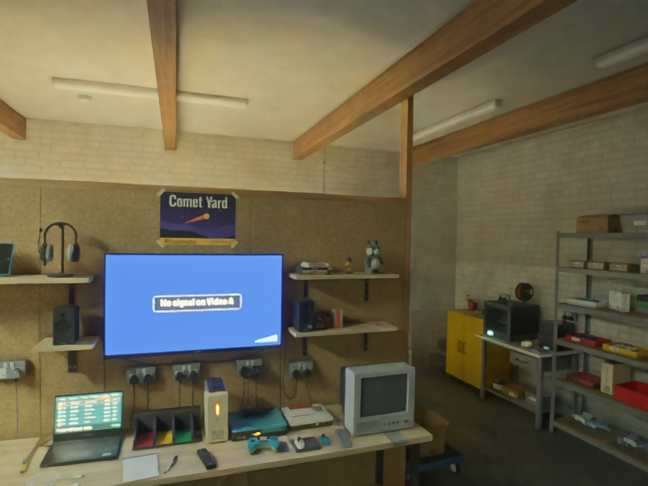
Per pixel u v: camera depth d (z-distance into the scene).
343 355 2.715
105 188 2.239
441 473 3.209
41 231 2.046
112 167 4.540
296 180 5.229
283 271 2.573
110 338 2.175
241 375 2.499
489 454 3.502
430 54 2.383
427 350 5.901
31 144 4.279
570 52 2.546
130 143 4.595
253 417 2.306
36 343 2.142
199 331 2.324
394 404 2.292
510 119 3.785
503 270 5.143
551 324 4.190
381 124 4.325
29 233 2.124
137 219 2.295
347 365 2.725
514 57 2.647
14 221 2.101
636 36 2.306
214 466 1.884
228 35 2.436
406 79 2.634
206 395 2.162
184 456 1.979
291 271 2.590
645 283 3.541
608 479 3.113
